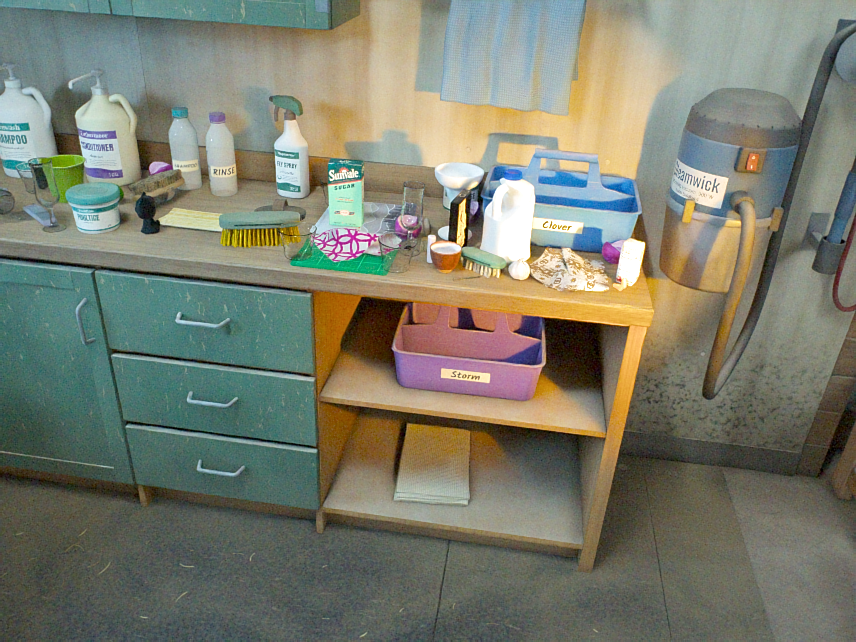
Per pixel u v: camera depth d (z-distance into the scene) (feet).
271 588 6.591
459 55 6.324
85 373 6.551
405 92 6.865
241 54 6.922
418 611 6.448
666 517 7.604
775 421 7.993
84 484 7.596
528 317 7.013
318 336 6.138
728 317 5.826
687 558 7.128
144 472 7.041
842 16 6.028
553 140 6.875
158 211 6.607
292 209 6.650
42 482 7.630
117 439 6.863
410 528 7.199
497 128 6.899
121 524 7.175
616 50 6.413
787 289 7.241
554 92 6.335
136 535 7.061
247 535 7.126
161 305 6.057
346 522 7.292
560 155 6.273
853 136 6.463
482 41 6.200
